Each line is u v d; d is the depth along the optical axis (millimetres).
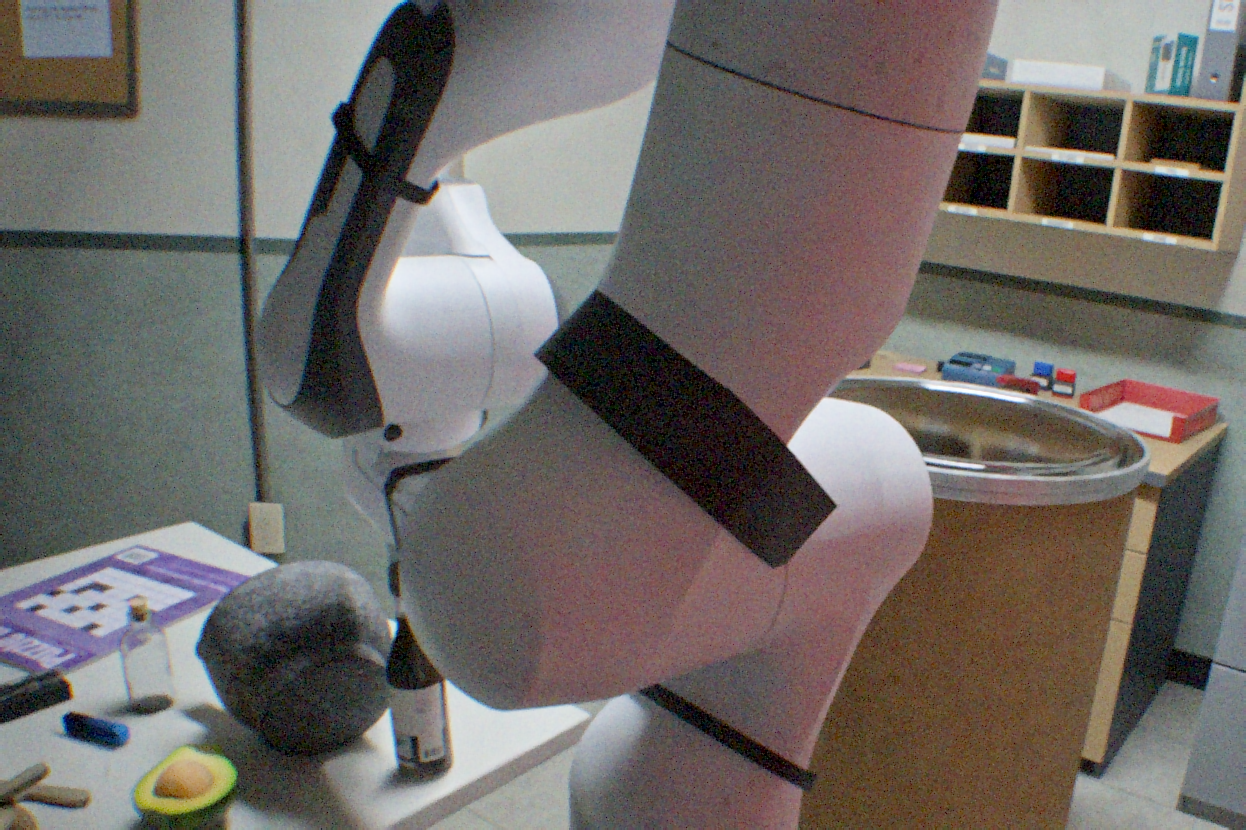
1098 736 2260
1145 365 2659
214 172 1845
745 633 415
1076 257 2675
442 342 556
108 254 1834
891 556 472
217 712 849
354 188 471
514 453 350
